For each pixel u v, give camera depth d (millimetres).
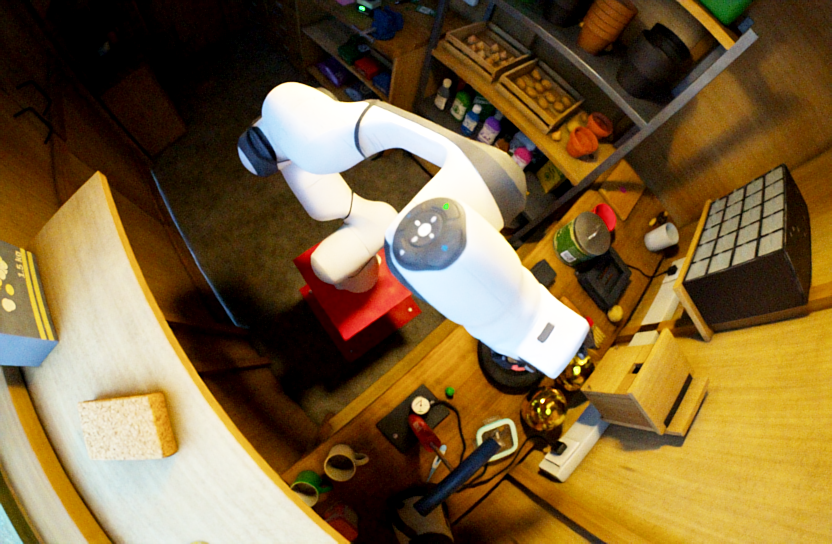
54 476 151
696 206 1107
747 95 655
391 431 798
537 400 796
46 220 469
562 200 1272
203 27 2012
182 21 1808
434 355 892
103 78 1171
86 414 186
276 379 1572
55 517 126
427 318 1822
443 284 237
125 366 234
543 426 771
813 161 523
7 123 372
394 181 2051
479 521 723
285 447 1007
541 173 1566
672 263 1026
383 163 2079
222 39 2266
